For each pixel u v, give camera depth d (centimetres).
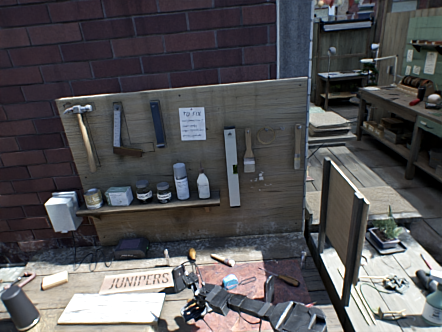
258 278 133.7
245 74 130.4
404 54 455.0
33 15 120.4
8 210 159.6
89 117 133.5
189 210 154.7
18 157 146.6
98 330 116.9
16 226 163.9
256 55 127.3
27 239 167.9
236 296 88.9
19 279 144.8
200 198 142.3
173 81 131.7
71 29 122.6
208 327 113.8
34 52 126.4
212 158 142.3
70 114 128.1
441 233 278.6
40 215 161.3
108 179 146.8
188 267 144.0
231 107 131.9
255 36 124.1
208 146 139.7
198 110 132.3
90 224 164.6
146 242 158.0
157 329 115.1
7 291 115.1
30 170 149.9
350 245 109.9
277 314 78.3
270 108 132.2
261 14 120.6
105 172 145.2
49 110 137.0
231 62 128.3
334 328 109.1
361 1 656.9
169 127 135.7
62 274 143.3
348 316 117.8
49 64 129.0
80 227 164.6
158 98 130.1
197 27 122.5
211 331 112.2
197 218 156.8
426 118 324.0
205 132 136.6
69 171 150.3
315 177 217.9
